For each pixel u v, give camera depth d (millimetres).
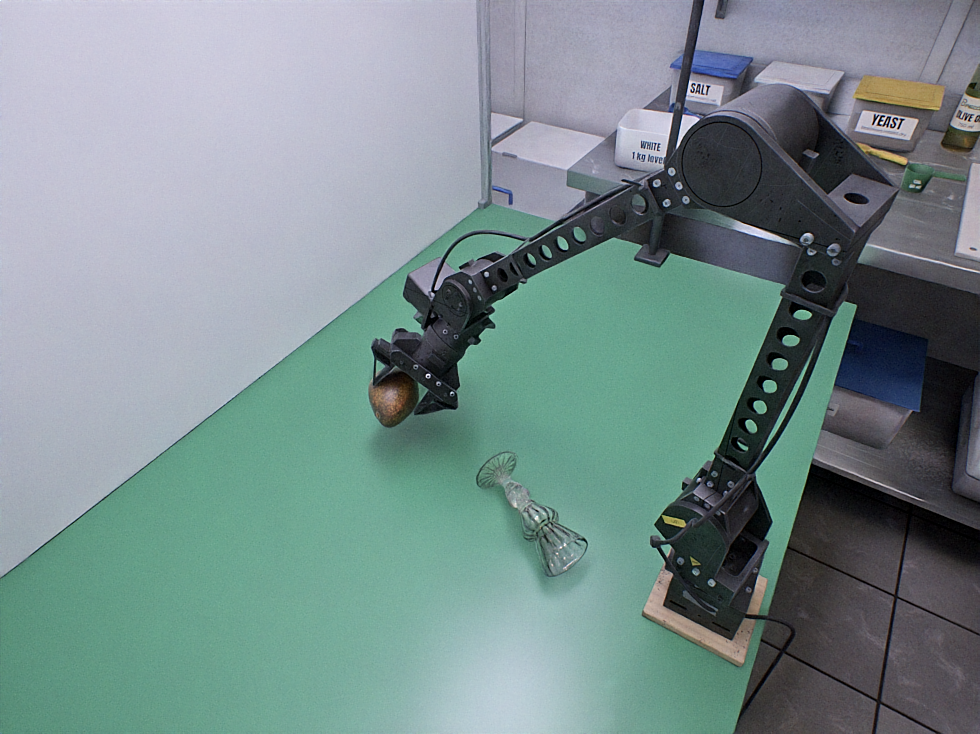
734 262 2162
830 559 1712
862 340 1719
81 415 830
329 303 1183
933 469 1607
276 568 817
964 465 1524
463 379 1082
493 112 2340
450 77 1269
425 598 784
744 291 1268
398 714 685
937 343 1953
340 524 866
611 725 675
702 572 683
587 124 2164
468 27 1265
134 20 722
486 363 1112
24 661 733
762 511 684
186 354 941
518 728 674
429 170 1315
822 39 1666
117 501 899
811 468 1944
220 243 925
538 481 917
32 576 813
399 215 1278
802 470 929
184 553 835
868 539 1757
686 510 650
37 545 840
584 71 2063
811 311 506
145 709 692
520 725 676
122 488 916
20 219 691
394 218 1267
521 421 1007
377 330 1185
